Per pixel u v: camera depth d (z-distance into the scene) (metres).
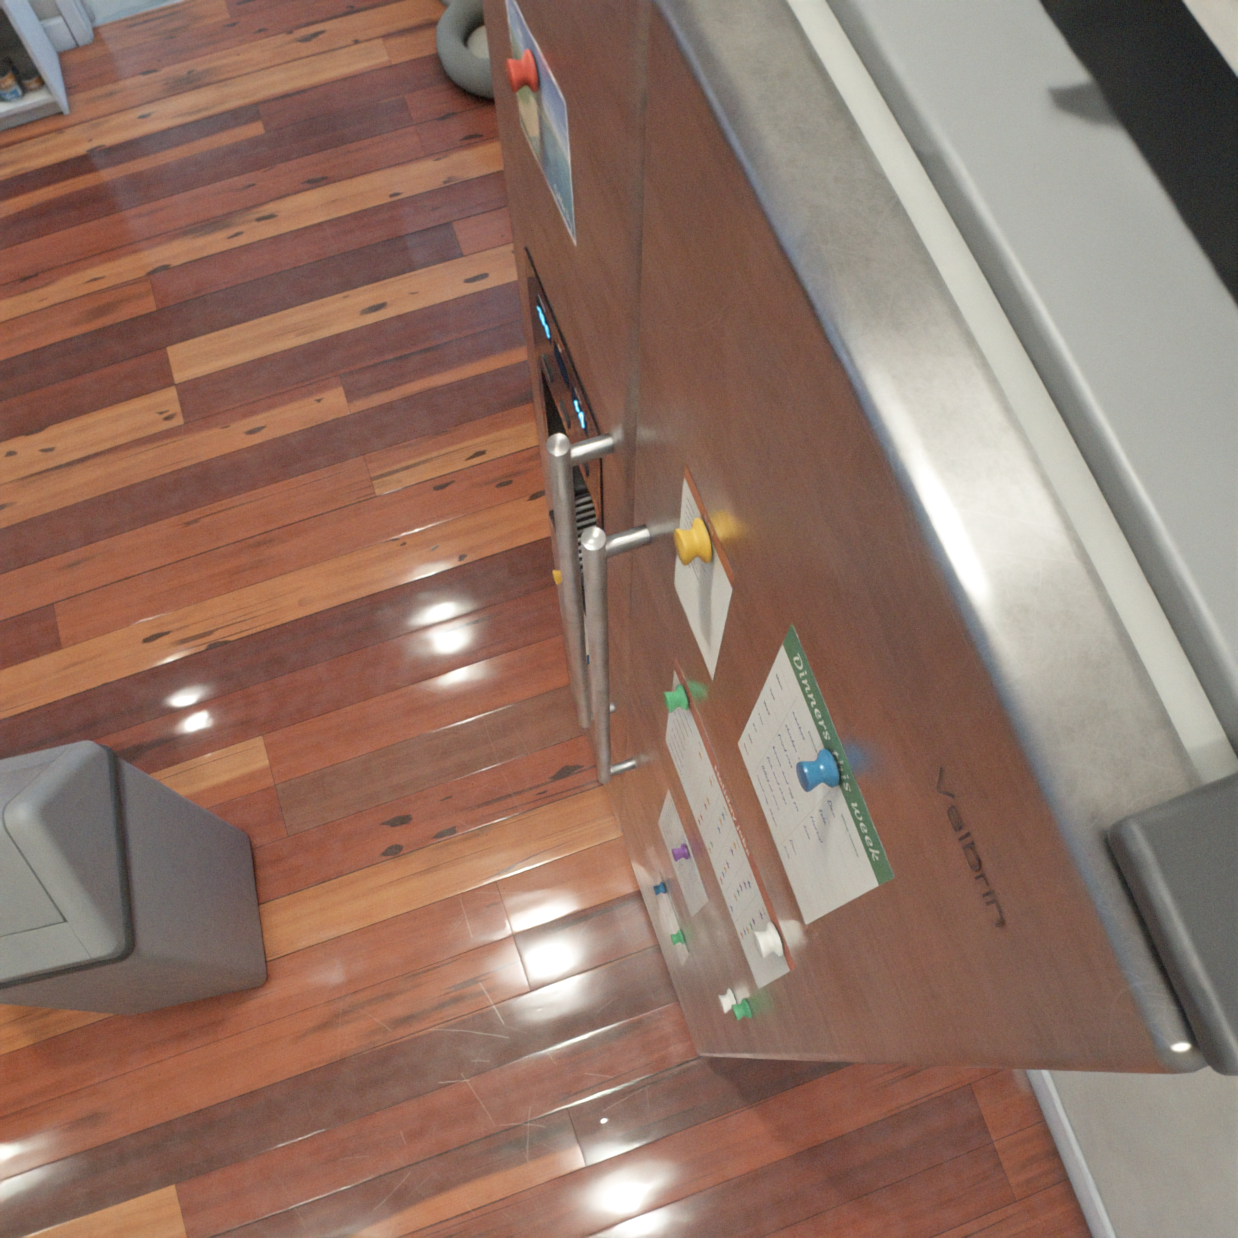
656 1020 2.013
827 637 0.440
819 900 0.605
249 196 2.543
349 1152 1.947
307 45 2.684
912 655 0.357
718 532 0.560
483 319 2.441
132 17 2.719
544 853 2.100
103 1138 1.950
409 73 2.655
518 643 2.220
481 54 2.618
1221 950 0.259
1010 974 0.362
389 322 2.439
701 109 0.376
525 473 2.330
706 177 0.396
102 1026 2.006
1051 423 0.336
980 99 0.355
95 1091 1.973
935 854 0.397
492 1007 2.019
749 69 0.361
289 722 2.172
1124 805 0.289
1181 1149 1.500
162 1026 2.007
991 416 0.322
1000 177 0.345
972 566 0.310
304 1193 1.927
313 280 2.472
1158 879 0.265
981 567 0.309
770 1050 0.993
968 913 0.383
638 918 2.065
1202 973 0.258
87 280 2.476
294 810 2.122
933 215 0.359
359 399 2.381
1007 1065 0.399
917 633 0.347
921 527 0.321
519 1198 1.926
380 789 2.134
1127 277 0.334
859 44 0.377
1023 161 0.347
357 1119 1.963
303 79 2.650
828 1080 1.984
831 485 0.379
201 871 1.781
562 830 2.112
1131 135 0.351
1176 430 0.318
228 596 2.248
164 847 1.638
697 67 0.369
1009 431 0.321
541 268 0.825
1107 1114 1.713
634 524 0.800
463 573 2.263
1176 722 0.308
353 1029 2.007
